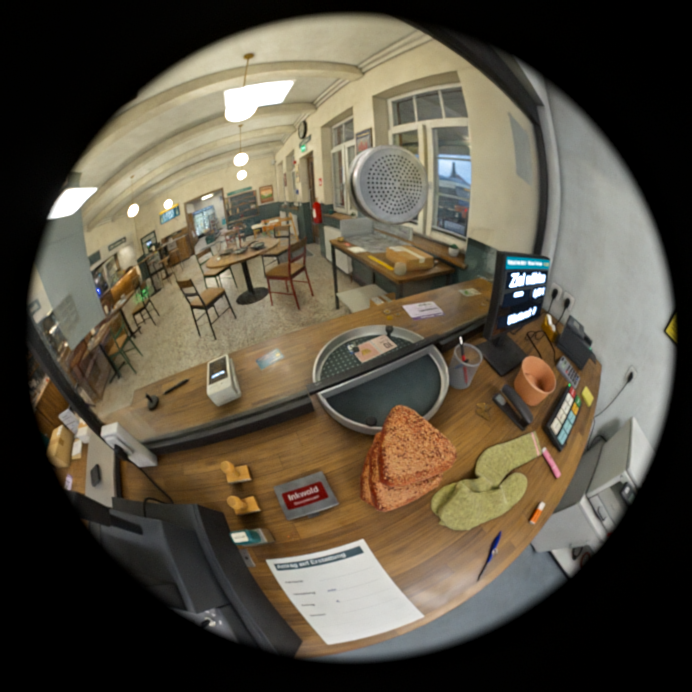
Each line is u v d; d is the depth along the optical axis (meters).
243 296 2.996
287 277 2.397
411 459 0.221
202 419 0.472
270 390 0.562
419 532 0.267
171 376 0.587
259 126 2.474
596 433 0.435
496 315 0.456
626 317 0.245
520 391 0.474
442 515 0.276
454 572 0.158
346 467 0.399
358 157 0.244
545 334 0.633
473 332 0.678
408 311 0.829
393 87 0.793
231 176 5.386
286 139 3.781
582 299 0.569
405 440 0.245
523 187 0.646
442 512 0.281
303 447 0.436
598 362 0.489
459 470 0.364
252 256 2.245
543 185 0.433
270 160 5.687
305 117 2.379
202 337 2.308
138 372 1.791
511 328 0.514
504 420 0.437
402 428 0.262
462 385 0.542
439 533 0.256
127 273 4.060
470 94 0.384
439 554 0.212
